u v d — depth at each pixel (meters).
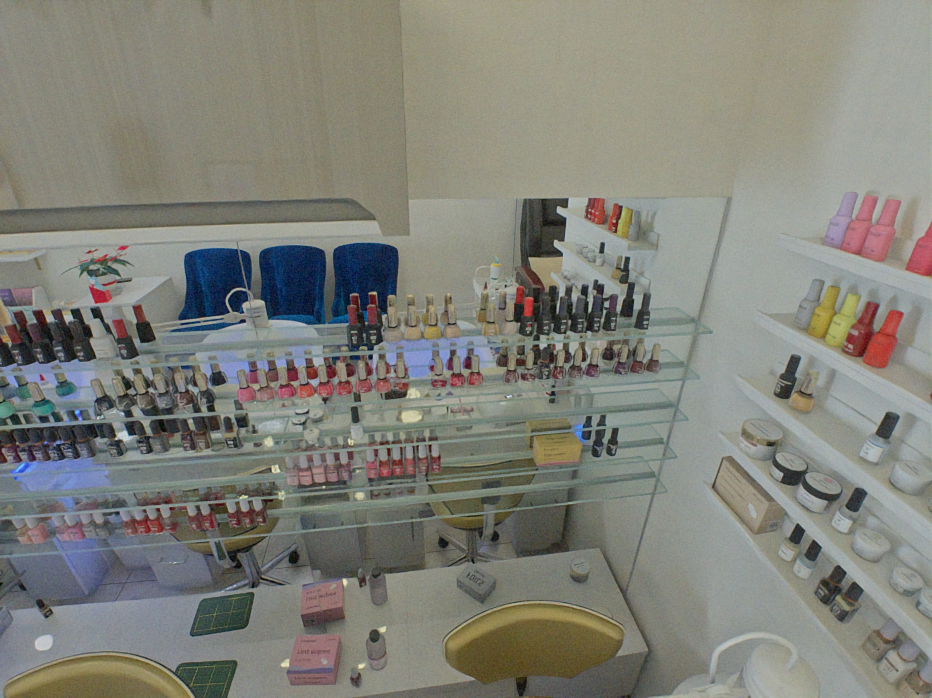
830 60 0.690
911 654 0.569
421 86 0.768
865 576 0.597
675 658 1.240
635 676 1.417
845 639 0.654
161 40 0.431
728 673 0.599
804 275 0.773
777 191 0.817
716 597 1.055
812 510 0.707
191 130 0.470
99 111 0.449
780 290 0.827
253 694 1.230
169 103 0.456
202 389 0.906
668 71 0.812
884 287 0.638
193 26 0.430
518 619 1.028
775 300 0.840
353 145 0.501
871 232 0.594
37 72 0.426
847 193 0.630
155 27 0.426
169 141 0.472
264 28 0.440
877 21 0.612
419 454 1.067
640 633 1.397
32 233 0.493
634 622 1.429
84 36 0.420
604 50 0.782
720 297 0.991
